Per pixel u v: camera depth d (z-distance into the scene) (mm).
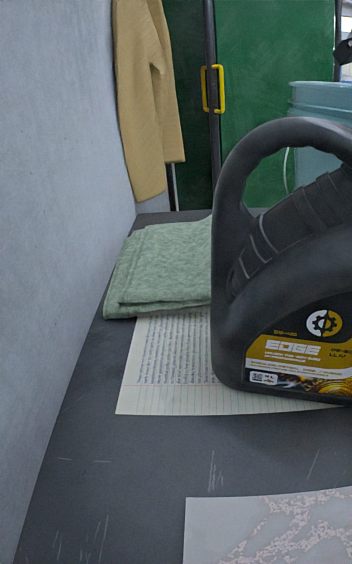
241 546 203
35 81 357
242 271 275
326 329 242
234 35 834
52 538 210
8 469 281
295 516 218
